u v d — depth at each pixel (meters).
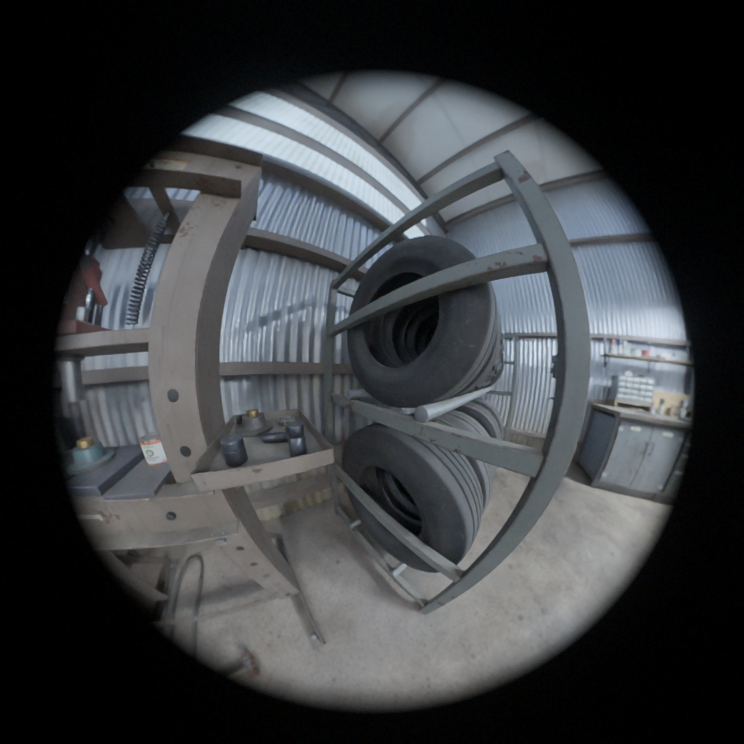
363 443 0.571
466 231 1.738
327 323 0.687
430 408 0.296
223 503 0.170
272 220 0.449
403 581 0.351
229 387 0.542
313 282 0.740
